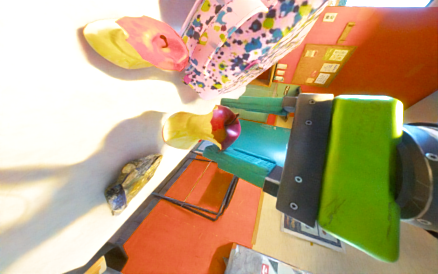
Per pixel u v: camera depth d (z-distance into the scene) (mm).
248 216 1100
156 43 97
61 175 108
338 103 64
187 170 1447
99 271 432
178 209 1119
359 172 52
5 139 80
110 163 142
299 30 156
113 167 147
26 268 104
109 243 443
